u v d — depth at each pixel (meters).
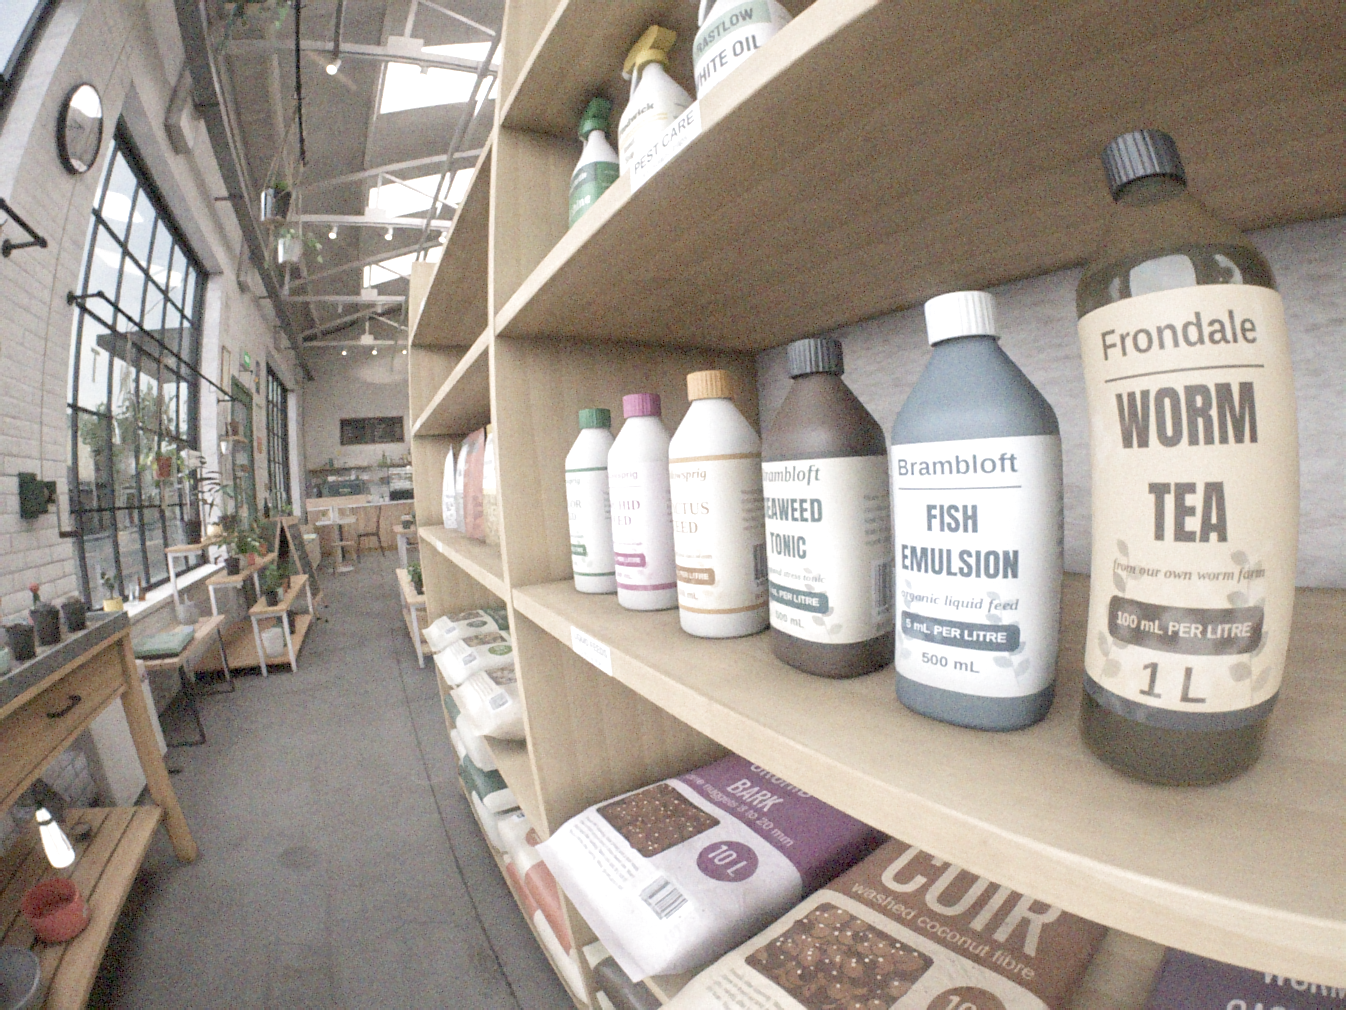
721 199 0.311
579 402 0.649
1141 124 0.178
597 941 0.617
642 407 0.473
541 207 0.618
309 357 9.956
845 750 0.204
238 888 0.946
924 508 0.216
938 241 0.373
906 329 0.578
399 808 1.520
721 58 0.314
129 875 0.650
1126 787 0.131
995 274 0.440
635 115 0.420
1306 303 0.223
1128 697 0.139
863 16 0.149
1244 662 0.107
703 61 0.331
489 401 1.068
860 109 0.212
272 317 6.189
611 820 0.555
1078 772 0.150
